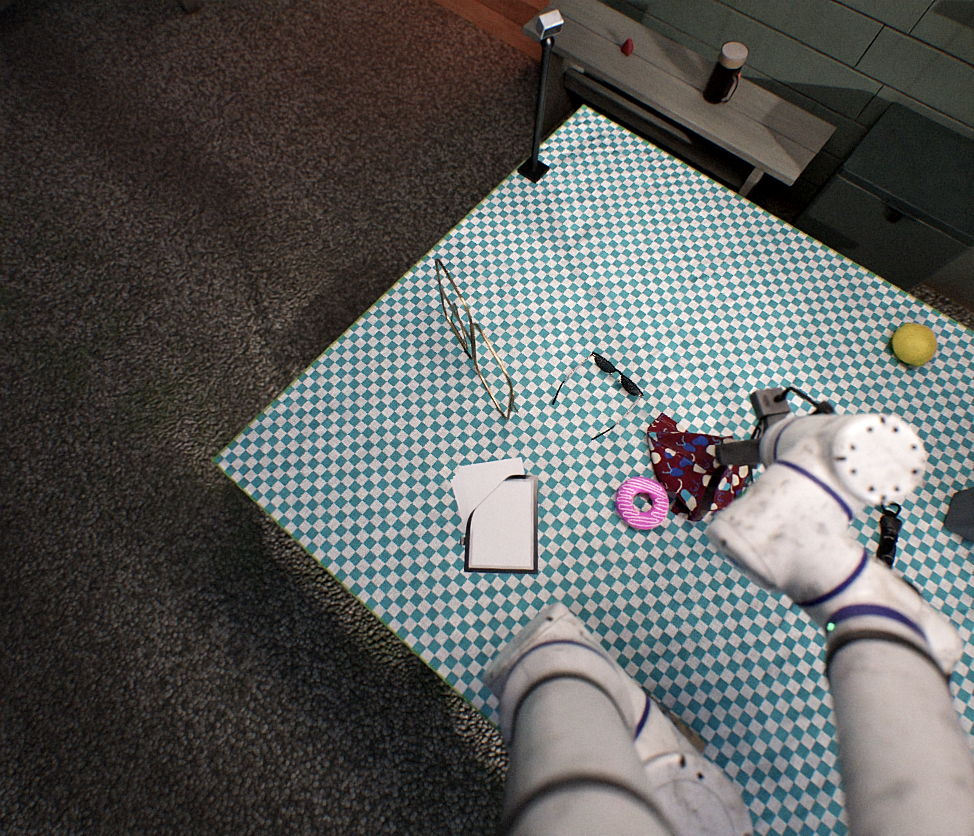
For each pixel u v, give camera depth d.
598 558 0.965
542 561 0.962
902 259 1.606
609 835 0.253
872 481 0.535
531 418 1.058
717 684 0.894
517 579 0.951
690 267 1.186
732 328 1.132
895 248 1.595
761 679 0.897
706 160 1.946
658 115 2.230
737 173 1.902
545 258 1.191
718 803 0.588
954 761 0.337
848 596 0.524
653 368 1.098
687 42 1.923
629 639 0.917
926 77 1.549
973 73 1.474
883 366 1.104
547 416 1.060
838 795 0.840
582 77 2.045
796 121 1.726
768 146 1.688
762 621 0.929
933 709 0.378
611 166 1.286
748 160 1.693
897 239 1.570
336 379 1.084
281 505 0.993
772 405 0.733
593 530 0.982
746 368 1.100
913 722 0.364
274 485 1.007
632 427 1.053
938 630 0.512
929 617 0.518
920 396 1.081
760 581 0.554
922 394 1.082
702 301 1.155
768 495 0.567
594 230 1.219
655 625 0.925
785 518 0.548
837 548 0.537
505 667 0.649
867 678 0.415
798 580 0.546
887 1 1.479
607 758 0.345
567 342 1.118
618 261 1.190
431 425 1.051
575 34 1.863
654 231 1.219
